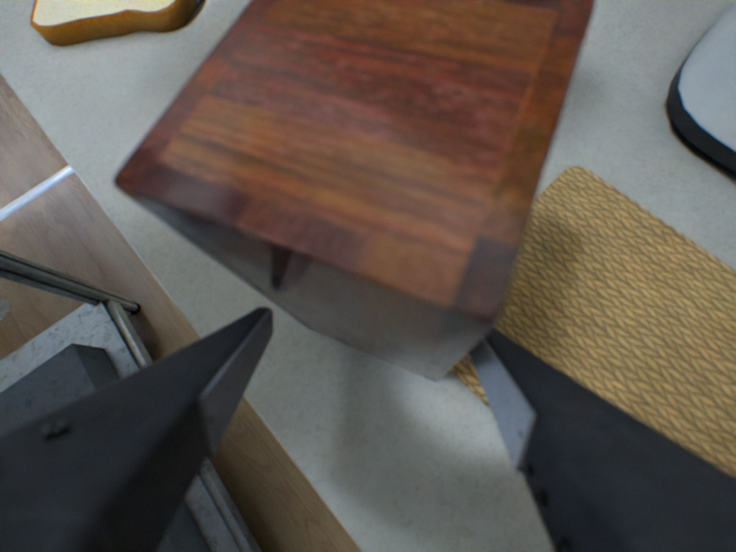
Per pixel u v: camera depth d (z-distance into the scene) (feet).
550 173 0.638
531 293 0.550
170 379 0.241
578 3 0.206
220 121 0.201
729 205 0.600
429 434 0.498
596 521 0.168
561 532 0.195
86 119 0.734
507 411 0.269
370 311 0.223
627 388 0.496
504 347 0.319
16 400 2.630
